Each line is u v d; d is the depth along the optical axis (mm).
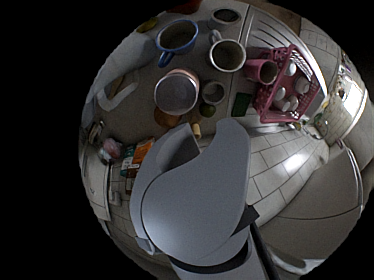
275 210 216
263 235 124
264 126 486
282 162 356
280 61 107
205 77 165
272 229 134
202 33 51
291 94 291
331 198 62
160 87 70
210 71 155
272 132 477
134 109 122
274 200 241
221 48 100
